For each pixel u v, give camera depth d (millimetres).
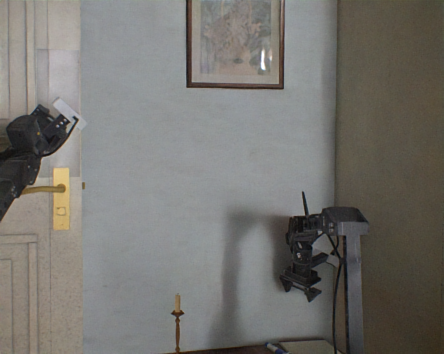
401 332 2044
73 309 2036
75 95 2001
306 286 2206
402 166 2026
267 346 2302
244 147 2316
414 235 1975
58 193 2001
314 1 2356
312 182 2394
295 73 2352
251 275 2350
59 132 1839
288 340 2372
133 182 2217
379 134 2140
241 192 2323
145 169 2226
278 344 2356
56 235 2010
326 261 2304
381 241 2138
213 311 2320
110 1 2163
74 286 2033
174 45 2229
